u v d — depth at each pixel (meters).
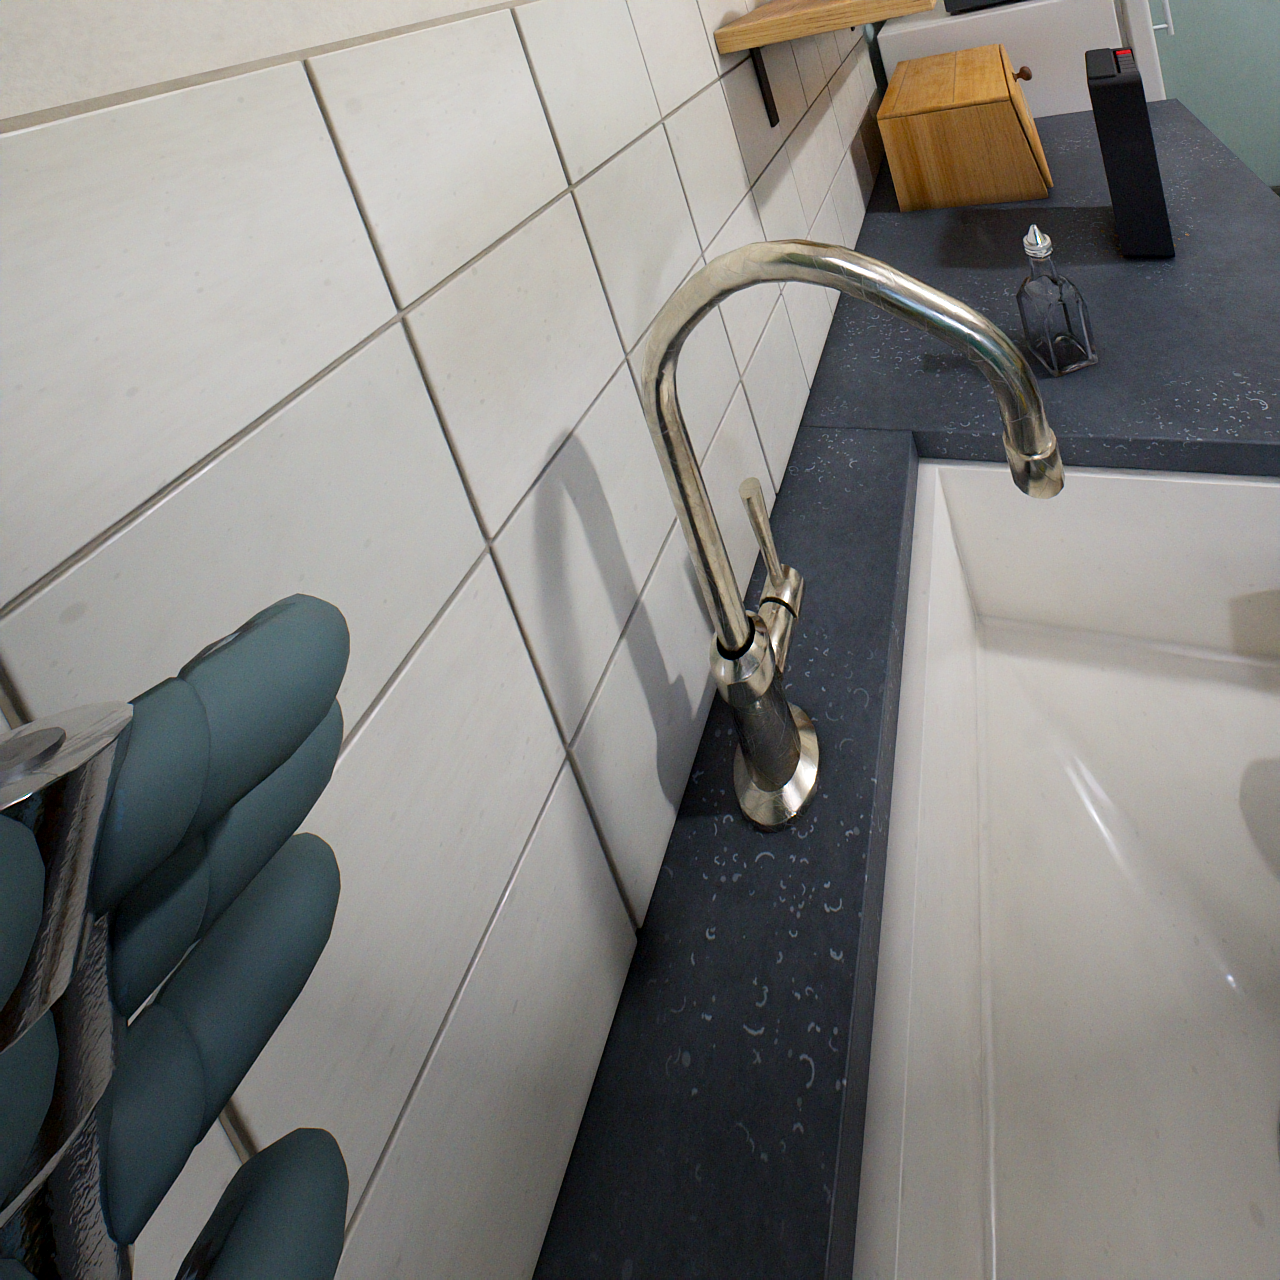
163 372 0.206
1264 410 0.538
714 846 0.364
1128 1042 0.386
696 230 0.549
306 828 0.216
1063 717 0.542
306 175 0.260
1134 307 0.701
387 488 0.264
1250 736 0.501
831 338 0.790
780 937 0.324
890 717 0.413
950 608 0.546
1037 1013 0.405
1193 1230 0.329
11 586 0.169
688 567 0.440
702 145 0.589
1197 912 0.426
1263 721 0.507
